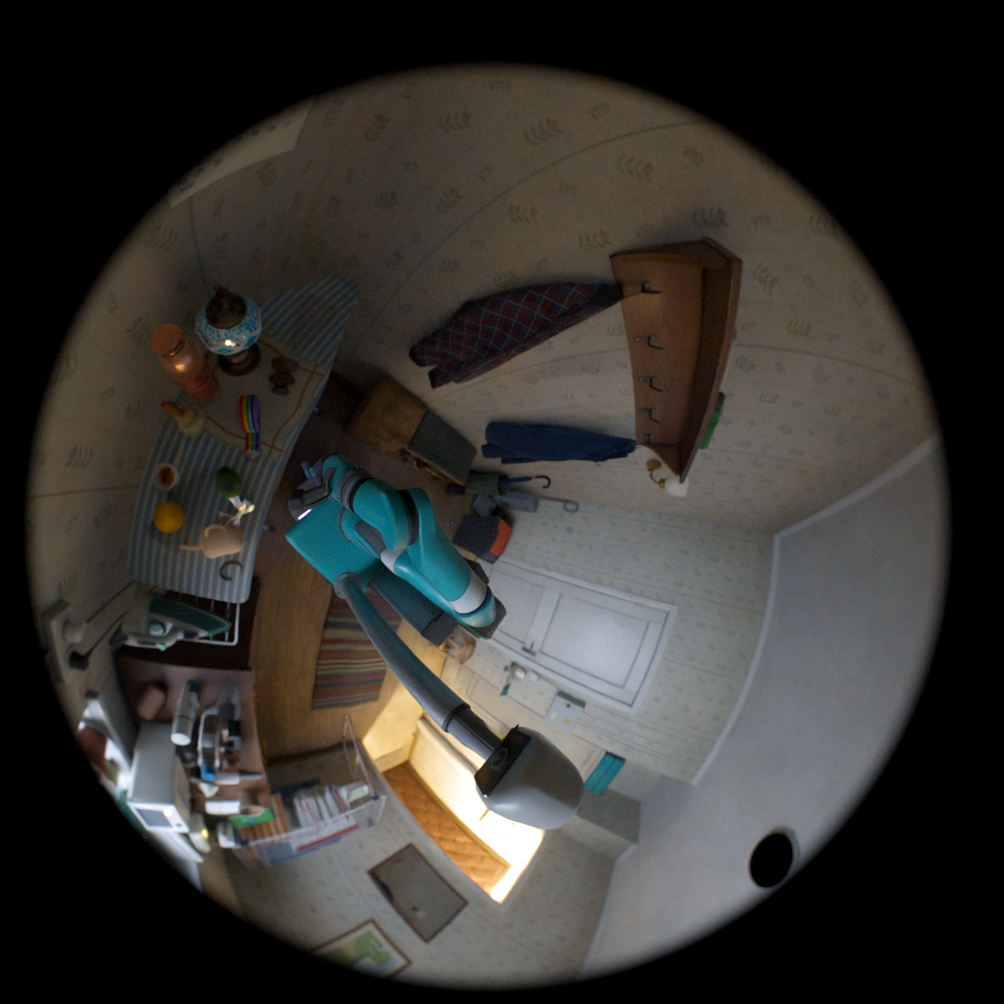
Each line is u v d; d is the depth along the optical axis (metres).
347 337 0.668
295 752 0.881
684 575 1.208
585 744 1.167
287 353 0.326
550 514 2.073
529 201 0.157
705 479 0.816
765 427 0.367
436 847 0.576
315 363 0.395
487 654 1.988
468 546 1.955
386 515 0.223
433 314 0.537
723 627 0.910
